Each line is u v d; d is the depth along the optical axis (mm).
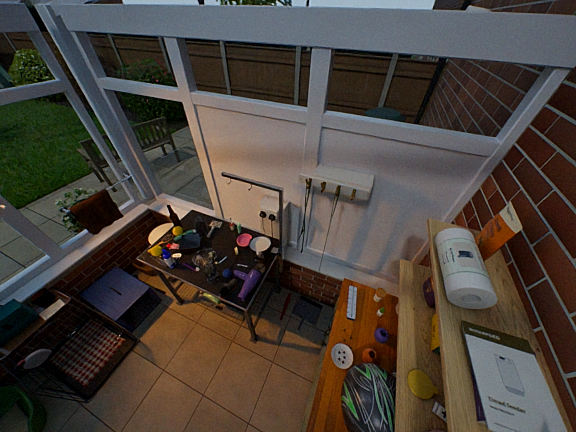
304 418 1362
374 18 779
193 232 1723
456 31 720
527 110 779
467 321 572
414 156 1051
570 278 507
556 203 599
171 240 1686
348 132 1102
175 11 1030
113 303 1801
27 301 1545
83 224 1668
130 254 2231
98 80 1544
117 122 1763
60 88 1477
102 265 1987
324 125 1115
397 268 1592
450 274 600
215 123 1398
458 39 730
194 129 1480
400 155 1074
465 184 1040
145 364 1726
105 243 1962
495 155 904
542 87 730
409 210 1249
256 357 1786
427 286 924
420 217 1249
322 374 996
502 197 835
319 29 862
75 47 1472
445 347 525
